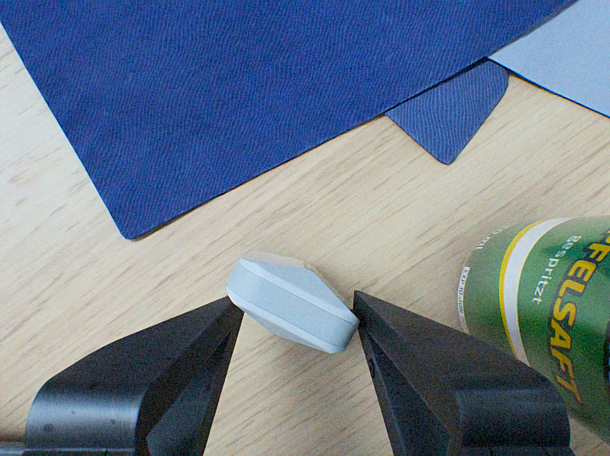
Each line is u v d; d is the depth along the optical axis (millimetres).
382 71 163
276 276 112
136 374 74
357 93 164
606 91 168
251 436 166
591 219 114
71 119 162
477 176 168
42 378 164
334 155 167
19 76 164
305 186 166
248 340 166
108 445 66
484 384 70
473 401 67
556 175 169
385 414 110
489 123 168
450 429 70
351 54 164
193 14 159
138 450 67
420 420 102
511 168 169
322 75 164
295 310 112
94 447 66
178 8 158
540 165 169
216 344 111
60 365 164
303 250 167
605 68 168
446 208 168
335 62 164
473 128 166
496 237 146
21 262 164
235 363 166
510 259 126
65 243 164
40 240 164
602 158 169
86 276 164
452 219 168
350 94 164
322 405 167
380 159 167
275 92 164
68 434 66
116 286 165
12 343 164
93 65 162
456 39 161
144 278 165
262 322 117
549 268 106
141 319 165
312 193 167
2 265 164
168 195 163
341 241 167
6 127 163
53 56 162
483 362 78
